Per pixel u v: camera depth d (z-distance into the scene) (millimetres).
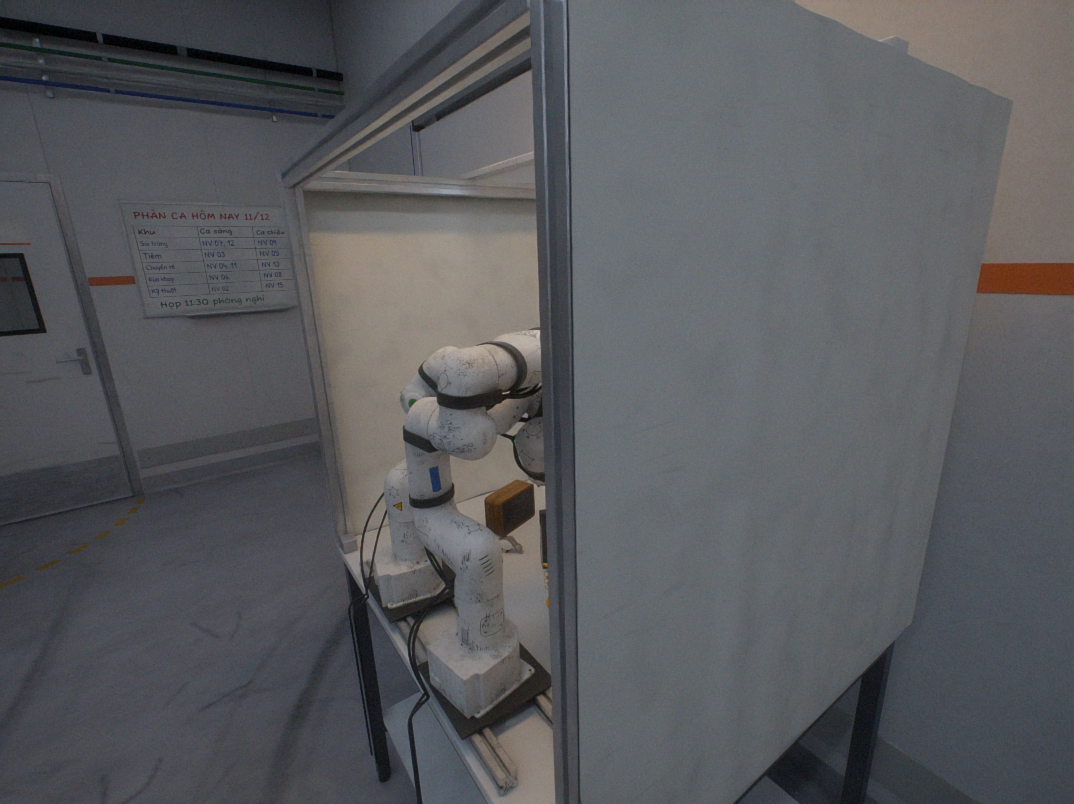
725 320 474
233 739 1750
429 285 1395
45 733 1796
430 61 491
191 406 3746
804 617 723
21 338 3155
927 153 642
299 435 4216
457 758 1415
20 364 3176
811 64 470
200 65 3381
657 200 392
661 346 429
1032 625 1033
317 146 848
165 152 3370
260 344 3921
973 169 733
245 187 3660
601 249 371
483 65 449
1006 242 960
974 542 1088
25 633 2298
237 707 1877
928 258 707
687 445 478
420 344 1415
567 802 535
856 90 523
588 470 410
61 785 1612
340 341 1290
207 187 3535
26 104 2972
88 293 3292
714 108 408
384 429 1404
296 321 4032
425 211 1346
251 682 1987
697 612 551
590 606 446
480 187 1384
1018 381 982
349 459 1366
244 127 3585
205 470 3880
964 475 1081
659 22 358
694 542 520
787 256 513
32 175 3042
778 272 507
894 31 1041
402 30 2851
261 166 3690
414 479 837
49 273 3167
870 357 668
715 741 637
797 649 733
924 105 613
